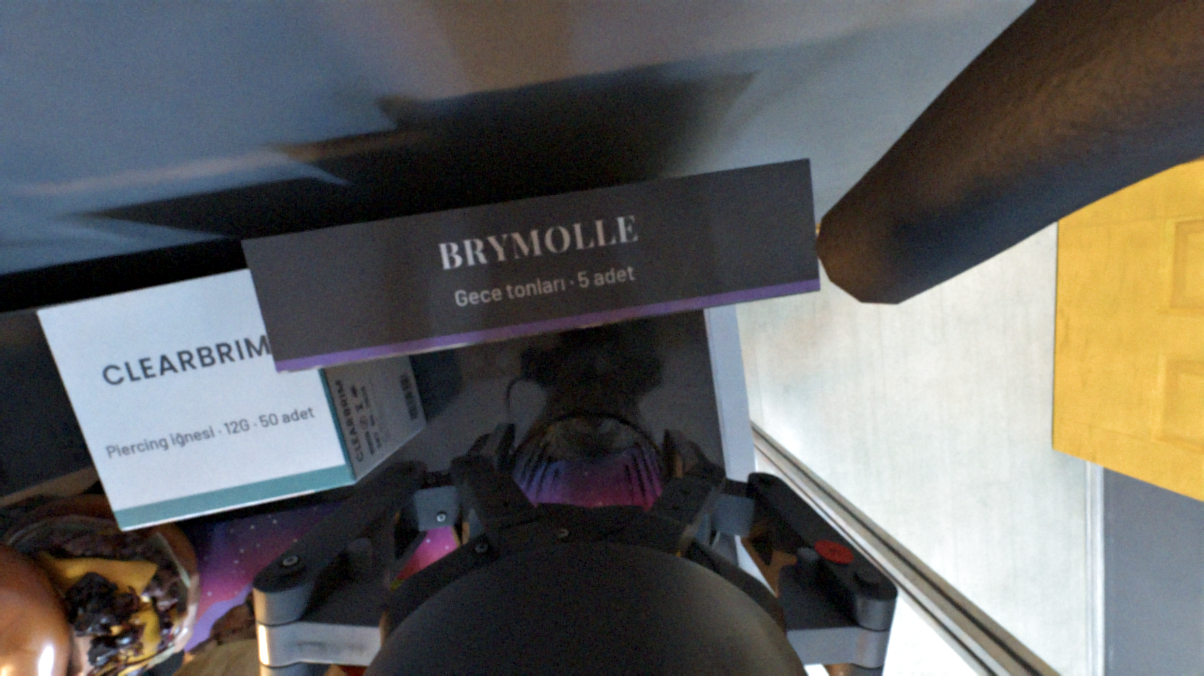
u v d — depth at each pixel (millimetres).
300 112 130
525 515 99
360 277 138
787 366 1253
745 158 279
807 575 102
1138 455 1105
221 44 96
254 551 260
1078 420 1238
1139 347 1076
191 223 218
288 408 173
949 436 1307
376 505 112
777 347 1244
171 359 168
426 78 123
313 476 177
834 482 1308
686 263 143
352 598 90
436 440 259
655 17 113
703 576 60
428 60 115
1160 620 1225
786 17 123
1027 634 1413
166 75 103
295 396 172
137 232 218
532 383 257
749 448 275
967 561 1366
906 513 1334
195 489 175
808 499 764
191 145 139
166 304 165
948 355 1272
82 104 108
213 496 176
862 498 1320
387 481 125
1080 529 1371
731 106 185
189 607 243
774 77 163
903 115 242
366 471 188
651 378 260
